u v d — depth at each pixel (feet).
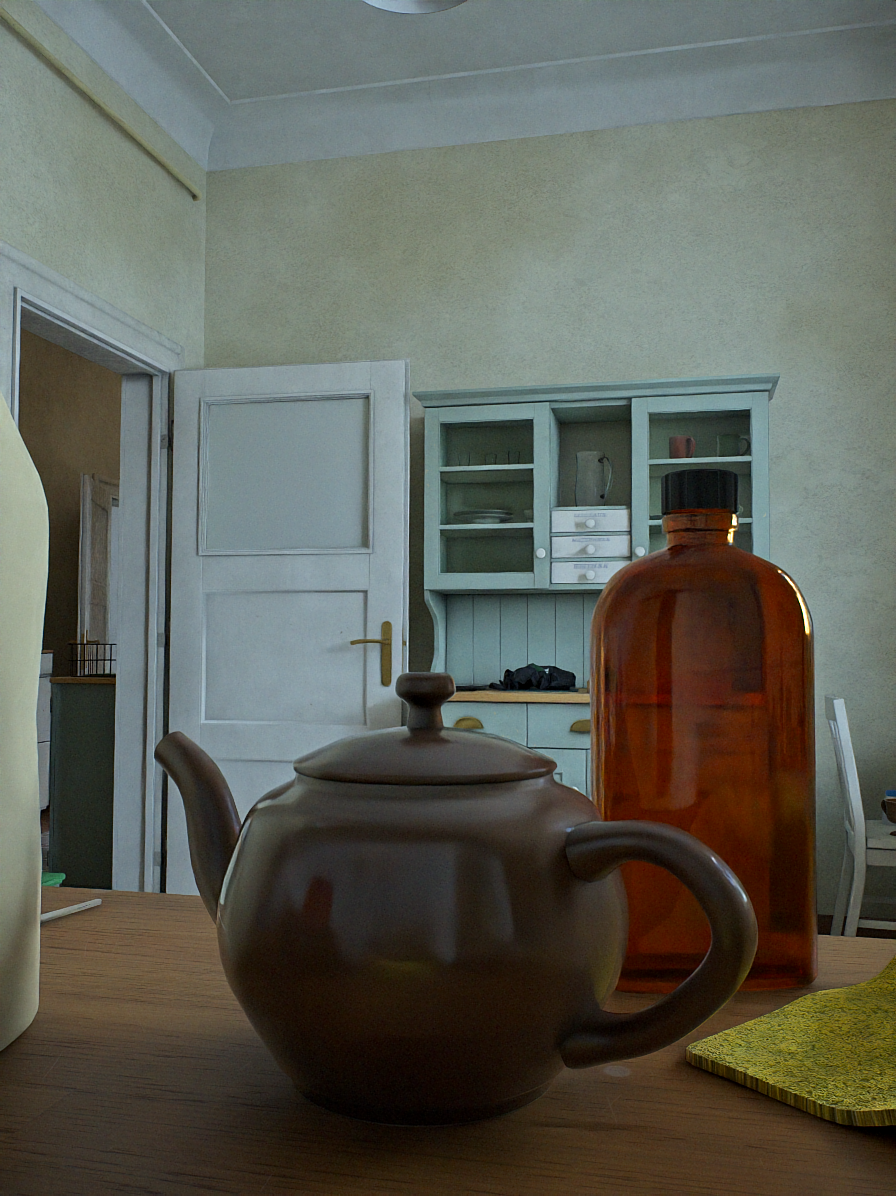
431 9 7.078
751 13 11.669
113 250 11.998
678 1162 0.921
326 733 12.373
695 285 12.759
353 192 13.826
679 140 12.884
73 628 22.814
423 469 13.433
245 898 1.005
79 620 20.767
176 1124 0.990
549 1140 0.961
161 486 12.996
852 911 10.342
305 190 13.983
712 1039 1.171
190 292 13.848
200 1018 1.270
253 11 11.668
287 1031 0.969
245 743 12.561
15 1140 0.956
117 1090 1.064
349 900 0.936
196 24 11.917
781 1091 1.043
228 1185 0.878
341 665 12.423
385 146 13.729
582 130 13.156
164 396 13.044
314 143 13.935
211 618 12.767
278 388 12.689
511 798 1.017
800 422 12.407
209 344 14.198
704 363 12.692
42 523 1.257
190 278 13.851
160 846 12.777
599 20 11.811
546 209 13.224
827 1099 1.018
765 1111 1.022
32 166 10.524
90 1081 1.086
